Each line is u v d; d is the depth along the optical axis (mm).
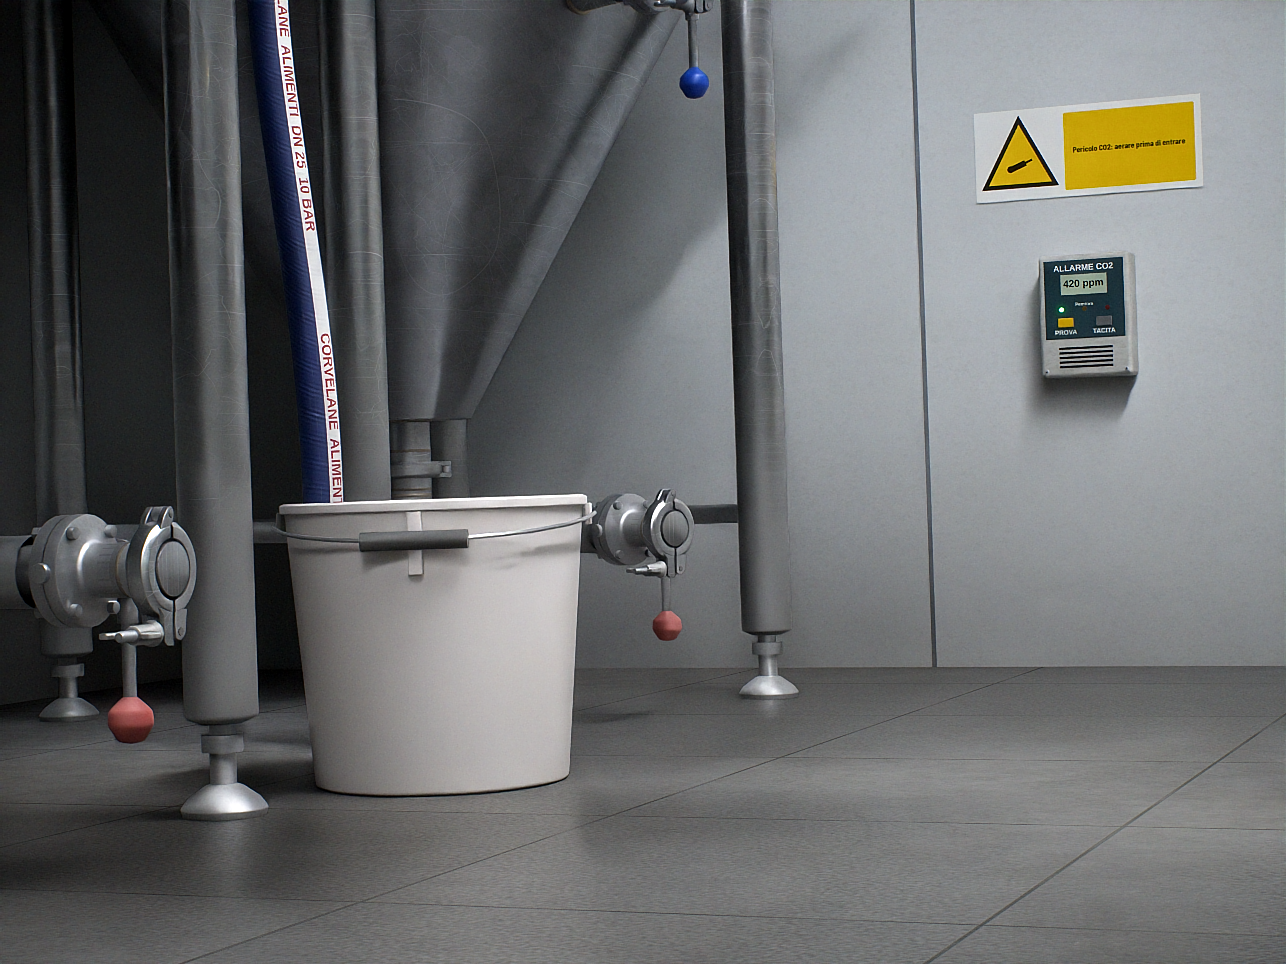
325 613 2101
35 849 1838
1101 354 3191
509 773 2096
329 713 2112
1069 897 1479
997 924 1397
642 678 3297
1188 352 3194
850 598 3371
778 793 2023
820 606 3388
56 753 2553
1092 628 3245
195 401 1974
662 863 1666
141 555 1643
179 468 1985
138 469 3521
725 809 1934
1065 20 3251
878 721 2600
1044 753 2249
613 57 2806
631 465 3493
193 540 1976
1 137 3253
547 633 2118
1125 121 3221
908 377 3337
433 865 1692
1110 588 3236
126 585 1664
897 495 3345
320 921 1483
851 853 1683
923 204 3327
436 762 2075
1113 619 3235
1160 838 1704
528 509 2092
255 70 2181
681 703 2896
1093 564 3244
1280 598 3153
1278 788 1948
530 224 2836
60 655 2934
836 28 3371
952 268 3313
